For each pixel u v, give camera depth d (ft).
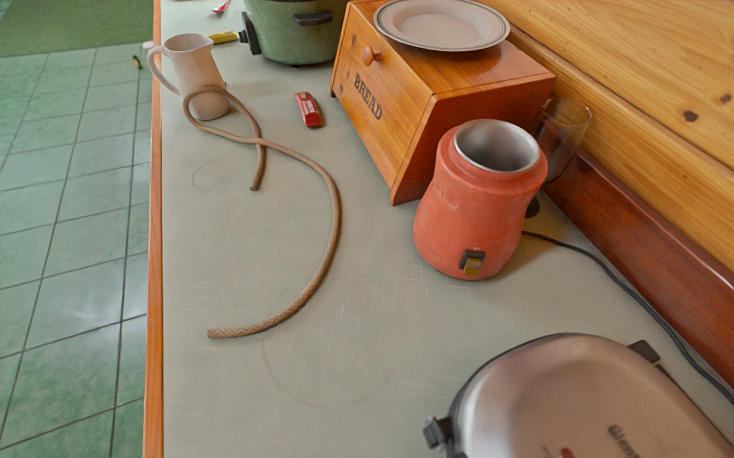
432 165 1.742
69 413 3.806
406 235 1.755
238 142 2.187
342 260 1.654
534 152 1.260
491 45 1.632
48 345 4.257
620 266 1.622
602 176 1.591
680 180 1.355
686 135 1.299
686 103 1.273
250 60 2.857
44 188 5.900
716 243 1.301
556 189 1.867
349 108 2.228
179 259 1.636
